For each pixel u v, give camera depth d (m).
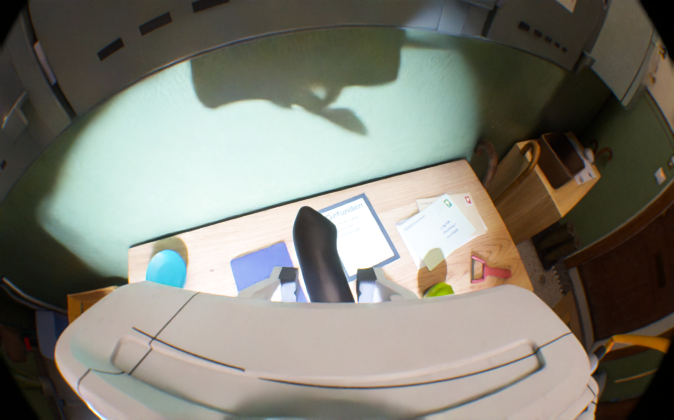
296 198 0.509
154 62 0.081
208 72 0.208
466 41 0.256
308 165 0.422
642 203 0.411
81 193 0.237
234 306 0.077
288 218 0.479
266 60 0.224
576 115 0.607
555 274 1.136
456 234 0.463
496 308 0.071
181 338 0.055
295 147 0.369
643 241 0.434
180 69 0.188
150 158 0.268
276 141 0.343
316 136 0.363
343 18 0.100
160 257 0.405
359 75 0.282
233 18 0.082
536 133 0.625
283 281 0.118
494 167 0.480
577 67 0.158
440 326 0.067
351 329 0.069
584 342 0.797
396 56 0.266
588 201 0.919
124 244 0.416
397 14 0.102
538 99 0.433
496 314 0.067
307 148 0.381
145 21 0.059
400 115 0.376
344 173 0.483
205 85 0.220
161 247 0.430
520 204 0.651
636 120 0.353
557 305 1.012
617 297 0.637
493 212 0.499
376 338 0.065
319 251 0.129
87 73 0.058
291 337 0.065
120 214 0.330
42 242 0.239
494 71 0.321
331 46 0.233
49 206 0.200
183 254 0.428
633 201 0.496
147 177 0.294
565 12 0.082
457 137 0.493
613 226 0.691
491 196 0.796
